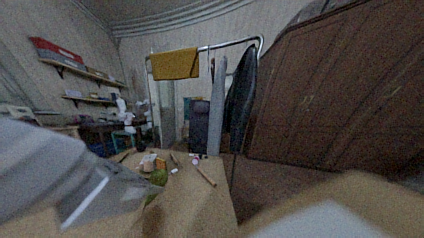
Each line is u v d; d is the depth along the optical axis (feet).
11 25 5.275
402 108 4.604
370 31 4.260
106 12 7.301
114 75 8.581
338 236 0.185
